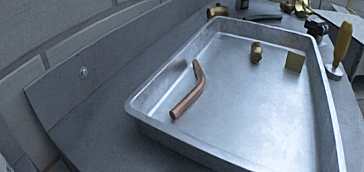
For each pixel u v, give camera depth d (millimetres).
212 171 231
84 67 341
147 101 305
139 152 259
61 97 306
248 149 247
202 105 324
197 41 449
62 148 263
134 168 239
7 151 218
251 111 304
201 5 805
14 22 218
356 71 607
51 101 288
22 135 260
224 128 280
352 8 2474
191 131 280
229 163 186
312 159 219
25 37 241
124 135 284
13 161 229
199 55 463
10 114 235
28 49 250
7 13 204
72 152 258
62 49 311
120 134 286
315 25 491
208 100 333
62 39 308
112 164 244
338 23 707
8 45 216
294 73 383
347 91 326
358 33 620
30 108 270
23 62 247
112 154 257
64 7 295
